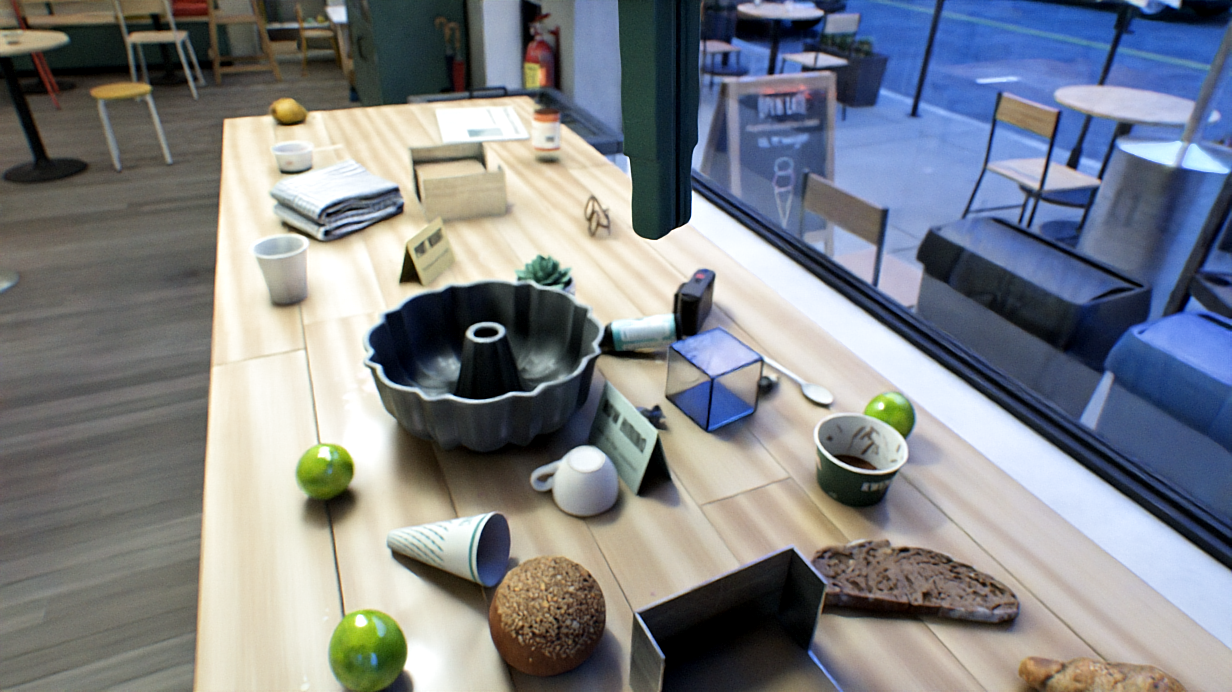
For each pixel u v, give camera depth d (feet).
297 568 2.130
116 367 8.808
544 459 2.563
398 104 14.796
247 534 2.233
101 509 6.863
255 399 2.804
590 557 2.198
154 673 5.486
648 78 0.929
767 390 2.921
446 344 3.018
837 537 2.297
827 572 2.121
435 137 5.696
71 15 21.051
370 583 2.093
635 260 3.941
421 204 4.488
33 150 13.996
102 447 7.591
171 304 10.116
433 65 14.712
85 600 6.011
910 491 2.485
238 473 2.458
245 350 3.087
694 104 1.004
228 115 17.991
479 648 1.928
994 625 2.039
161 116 17.751
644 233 1.045
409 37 14.281
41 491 7.035
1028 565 2.226
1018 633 2.019
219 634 1.939
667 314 3.456
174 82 20.299
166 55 20.292
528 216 4.412
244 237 4.037
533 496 2.408
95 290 10.385
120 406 8.175
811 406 2.876
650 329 3.080
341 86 20.794
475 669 1.876
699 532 2.297
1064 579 2.185
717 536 2.285
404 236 4.112
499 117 6.162
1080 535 2.338
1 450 7.508
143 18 20.787
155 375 8.692
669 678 1.809
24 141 15.852
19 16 16.888
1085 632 2.029
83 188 13.646
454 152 4.726
